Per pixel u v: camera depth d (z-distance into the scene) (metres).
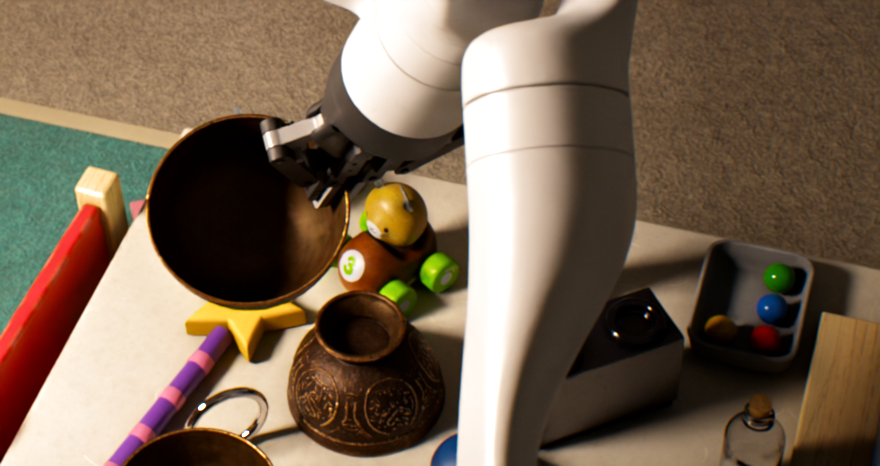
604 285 0.746
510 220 0.747
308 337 1.379
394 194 1.421
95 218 1.536
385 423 1.337
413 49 0.881
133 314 1.484
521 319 0.733
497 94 0.762
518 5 0.858
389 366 1.337
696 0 2.396
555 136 0.747
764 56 2.306
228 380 1.423
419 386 1.342
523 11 0.859
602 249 0.742
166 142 2.334
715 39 2.340
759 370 1.357
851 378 1.328
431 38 0.866
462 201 1.523
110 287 1.508
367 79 0.924
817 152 2.179
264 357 1.434
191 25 2.497
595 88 0.754
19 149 2.361
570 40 0.758
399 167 1.055
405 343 1.352
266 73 2.408
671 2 2.400
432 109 0.914
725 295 1.413
